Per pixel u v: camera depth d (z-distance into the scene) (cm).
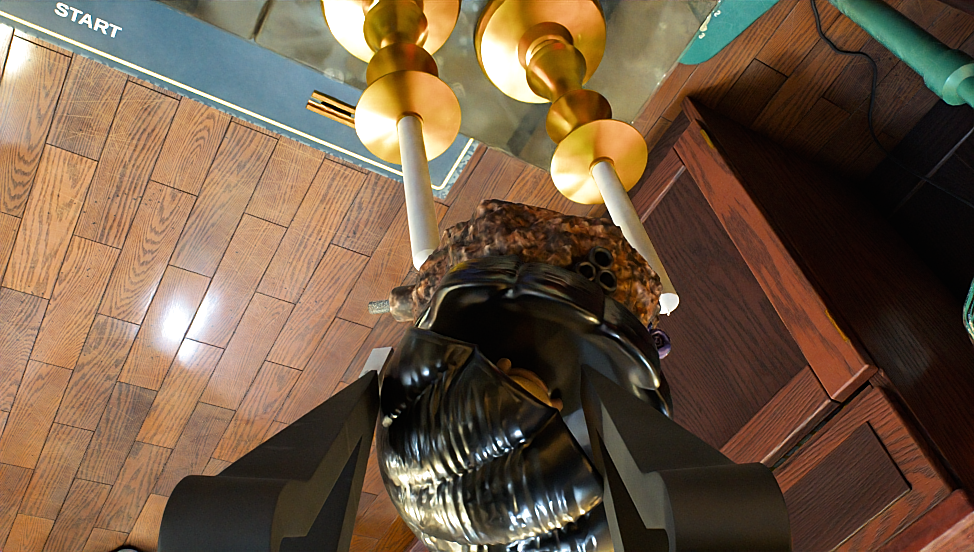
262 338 151.9
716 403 102.3
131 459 166.7
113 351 148.9
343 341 155.1
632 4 55.1
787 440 90.3
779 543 13.7
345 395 19.6
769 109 136.7
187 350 151.2
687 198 121.2
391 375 20.7
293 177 132.1
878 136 143.1
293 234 138.8
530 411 19.0
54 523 175.7
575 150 41.7
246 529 13.9
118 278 139.4
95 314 143.3
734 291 106.0
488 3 52.9
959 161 133.3
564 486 18.8
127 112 121.6
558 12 52.4
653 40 56.9
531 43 52.1
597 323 21.5
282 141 127.9
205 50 61.7
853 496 80.5
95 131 122.7
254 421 164.9
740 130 133.7
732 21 121.1
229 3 51.4
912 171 130.5
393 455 20.5
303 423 18.2
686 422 105.8
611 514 18.6
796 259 98.4
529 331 22.9
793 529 85.2
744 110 136.1
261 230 137.4
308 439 17.5
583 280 22.2
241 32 52.6
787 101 136.2
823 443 85.8
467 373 19.6
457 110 39.6
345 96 65.5
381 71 42.0
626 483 17.0
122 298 142.0
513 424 18.9
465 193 138.5
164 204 131.9
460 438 19.2
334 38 53.7
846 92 136.7
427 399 20.0
